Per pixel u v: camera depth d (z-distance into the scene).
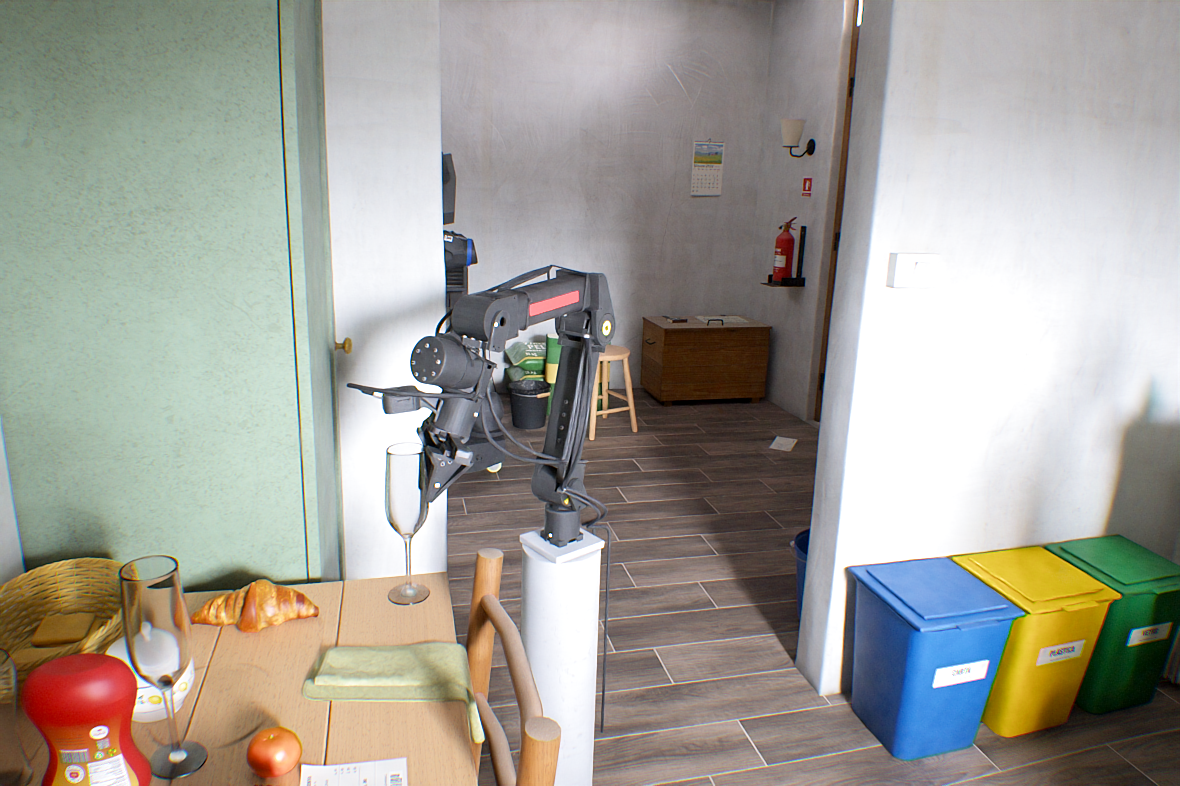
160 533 1.112
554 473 1.253
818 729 1.984
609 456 3.923
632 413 4.301
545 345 4.841
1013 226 1.917
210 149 1.014
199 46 0.982
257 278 1.064
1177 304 2.111
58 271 1.003
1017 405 2.048
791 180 4.701
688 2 4.751
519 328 1.095
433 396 0.978
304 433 1.129
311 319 1.140
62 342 1.024
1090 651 1.916
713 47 4.856
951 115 1.807
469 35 4.513
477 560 1.009
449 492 3.420
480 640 1.020
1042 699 1.921
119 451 1.074
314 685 0.898
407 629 1.020
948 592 1.877
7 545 1.030
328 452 1.448
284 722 0.836
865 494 2.000
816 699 2.104
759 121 5.028
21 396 1.026
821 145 4.371
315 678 0.910
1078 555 2.071
